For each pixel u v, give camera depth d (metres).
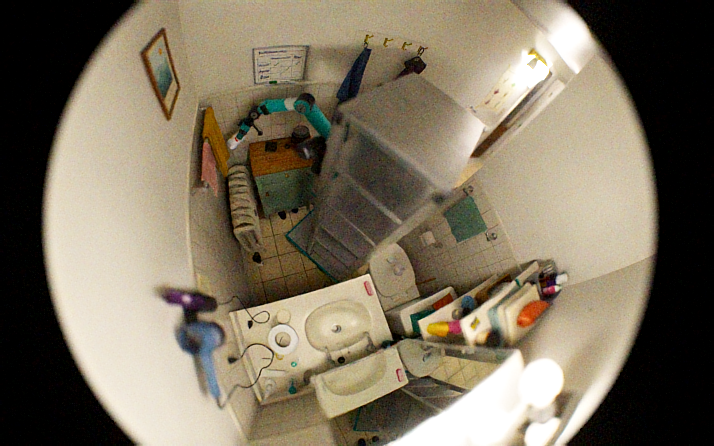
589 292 0.504
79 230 0.162
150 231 0.412
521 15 0.785
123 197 0.305
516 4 0.658
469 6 0.785
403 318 1.234
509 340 0.560
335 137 0.633
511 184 0.973
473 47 1.123
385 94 0.629
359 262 1.216
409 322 1.230
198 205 0.858
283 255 1.981
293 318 1.061
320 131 1.081
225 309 0.886
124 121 0.294
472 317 0.647
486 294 0.923
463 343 0.840
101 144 0.220
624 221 0.405
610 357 0.186
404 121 0.589
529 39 1.000
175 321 0.421
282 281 1.884
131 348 0.217
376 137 0.539
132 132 0.336
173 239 0.545
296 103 0.938
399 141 0.544
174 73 0.542
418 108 0.643
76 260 0.145
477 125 0.720
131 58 0.258
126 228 0.307
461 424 0.263
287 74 1.056
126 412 0.122
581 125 0.516
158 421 0.177
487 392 0.298
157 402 0.208
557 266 0.767
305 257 2.025
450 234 1.529
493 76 1.445
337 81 1.229
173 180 0.604
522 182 0.904
